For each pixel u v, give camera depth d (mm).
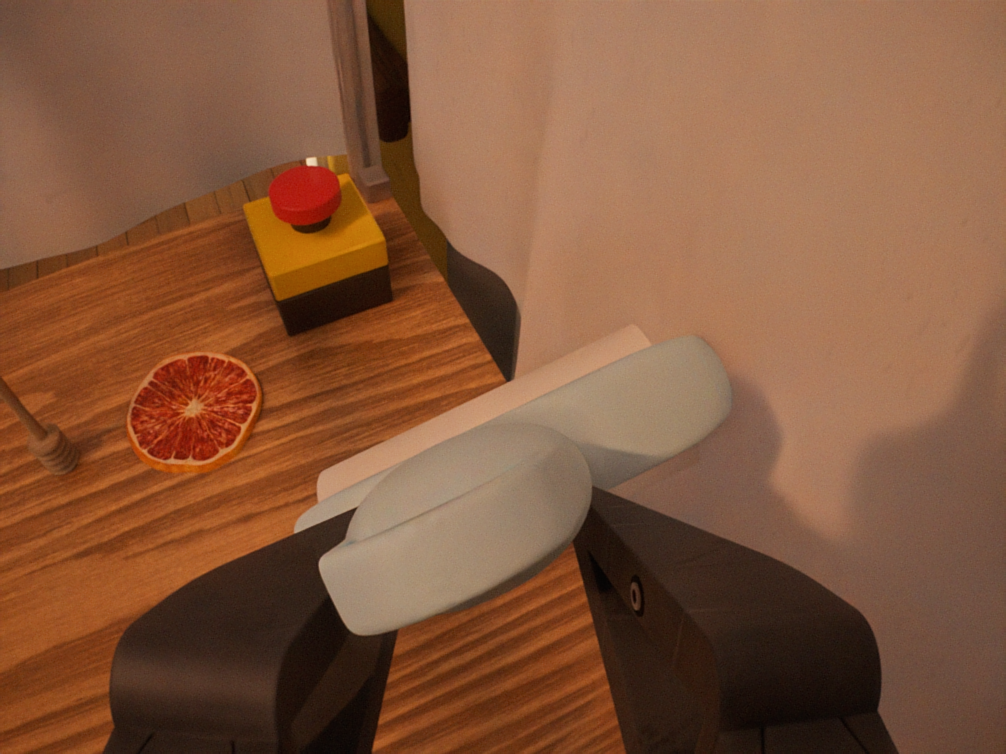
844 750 64
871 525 182
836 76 143
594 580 123
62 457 342
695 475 284
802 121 157
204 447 363
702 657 72
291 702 71
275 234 385
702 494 291
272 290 394
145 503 344
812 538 216
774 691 68
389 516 75
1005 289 128
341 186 411
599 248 277
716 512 292
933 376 155
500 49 319
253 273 440
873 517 181
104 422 371
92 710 282
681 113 215
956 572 147
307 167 382
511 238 408
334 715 101
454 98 364
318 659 80
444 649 312
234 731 66
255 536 339
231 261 446
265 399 386
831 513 204
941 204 143
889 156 147
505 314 900
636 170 241
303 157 509
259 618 76
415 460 85
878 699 68
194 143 449
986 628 141
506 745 289
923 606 159
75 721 278
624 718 106
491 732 292
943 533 151
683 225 244
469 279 815
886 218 157
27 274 1569
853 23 132
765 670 68
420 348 411
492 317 892
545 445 83
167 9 370
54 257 1605
